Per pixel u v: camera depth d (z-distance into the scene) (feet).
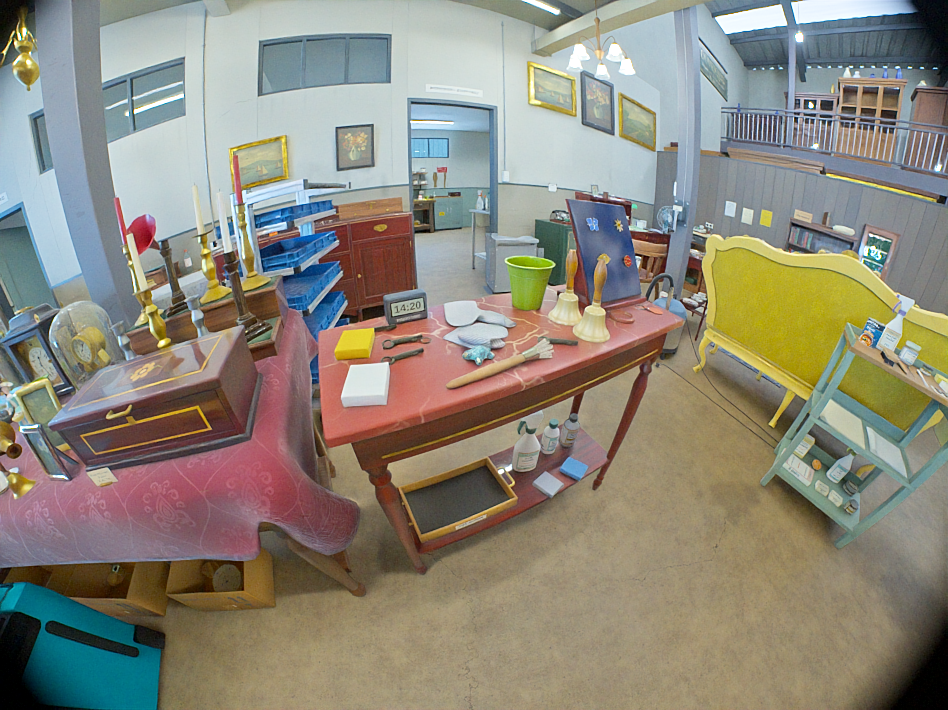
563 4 4.968
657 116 10.830
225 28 3.166
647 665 1.363
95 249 1.410
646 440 4.230
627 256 2.378
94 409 0.652
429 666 1.643
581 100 8.924
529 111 8.530
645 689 1.152
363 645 1.768
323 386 1.452
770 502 2.528
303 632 1.750
